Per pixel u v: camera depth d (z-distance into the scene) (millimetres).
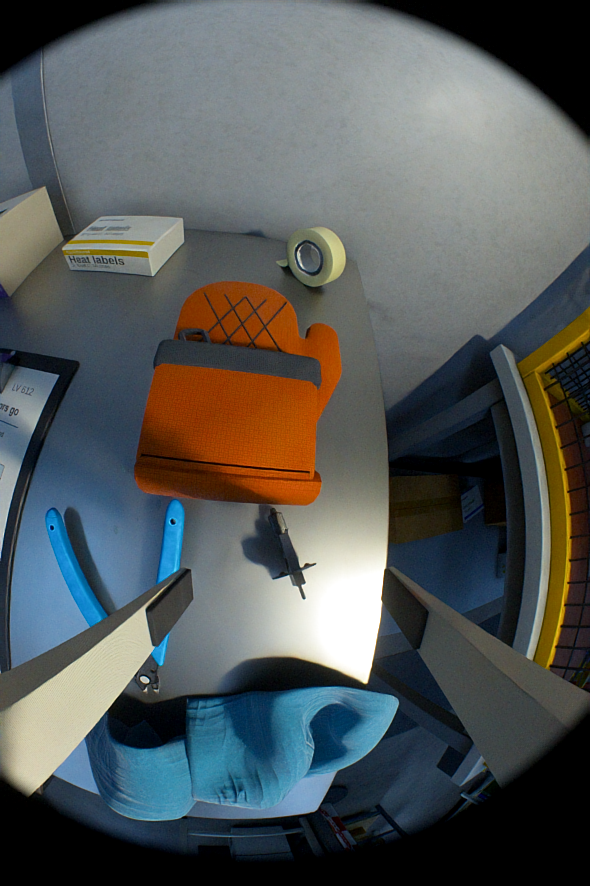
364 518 144
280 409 114
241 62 59
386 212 197
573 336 146
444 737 119
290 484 104
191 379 113
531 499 193
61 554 97
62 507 118
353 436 163
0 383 126
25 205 123
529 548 174
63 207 187
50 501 117
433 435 457
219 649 104
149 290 186
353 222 220
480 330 312
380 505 148
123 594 107
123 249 166
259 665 103
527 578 160
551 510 171
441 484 686
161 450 99
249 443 106
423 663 698
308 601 121
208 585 118
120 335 165
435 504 657
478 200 136
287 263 224
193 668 97
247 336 150
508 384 255
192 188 198
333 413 167
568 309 181
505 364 260
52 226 179
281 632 112
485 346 339
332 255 171
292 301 202
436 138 95
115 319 170
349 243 248
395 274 273
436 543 760
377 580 130
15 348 148
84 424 138
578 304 160
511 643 145
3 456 115
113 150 136
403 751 436
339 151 145
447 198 153
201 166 173
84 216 211
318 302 208
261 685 97
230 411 110
